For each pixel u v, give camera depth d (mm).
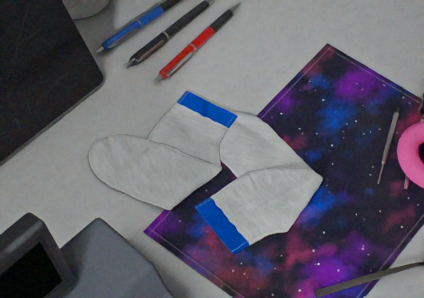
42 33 974
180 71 1046
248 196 954
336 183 965
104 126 1007
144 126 1007
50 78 989
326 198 956
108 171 974
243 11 1092
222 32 1076
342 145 990
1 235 743
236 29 1078
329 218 944
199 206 950
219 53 1059
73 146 994
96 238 817
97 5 1086
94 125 1008
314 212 947
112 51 1062
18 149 992
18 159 986
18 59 963
